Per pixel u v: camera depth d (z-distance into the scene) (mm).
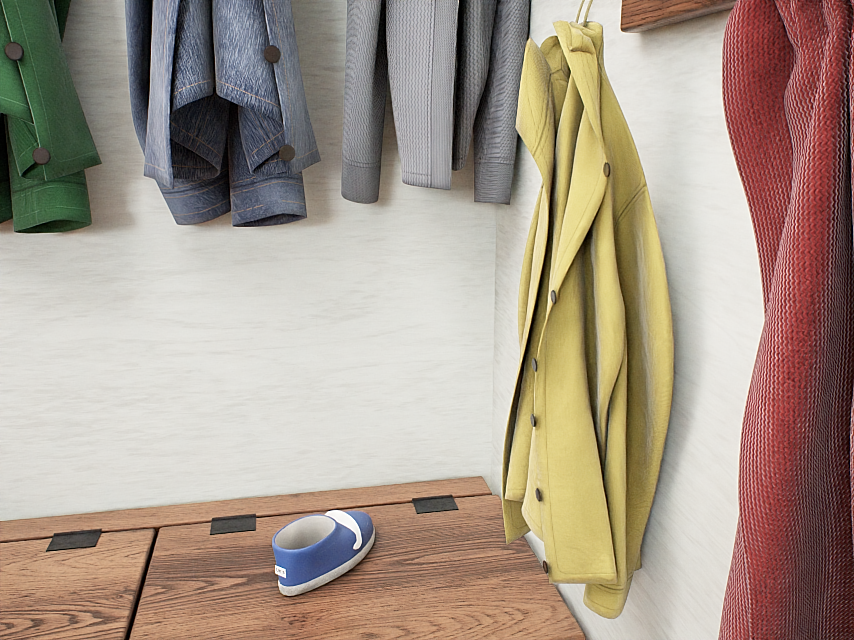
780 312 319
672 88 594
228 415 1085
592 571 603
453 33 835
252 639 796
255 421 1096
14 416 1028
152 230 1001
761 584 353
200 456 1093
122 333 1027
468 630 808
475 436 1170
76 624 821
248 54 802
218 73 808
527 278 617
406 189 1052
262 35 808
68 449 1053
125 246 1000
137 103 889
